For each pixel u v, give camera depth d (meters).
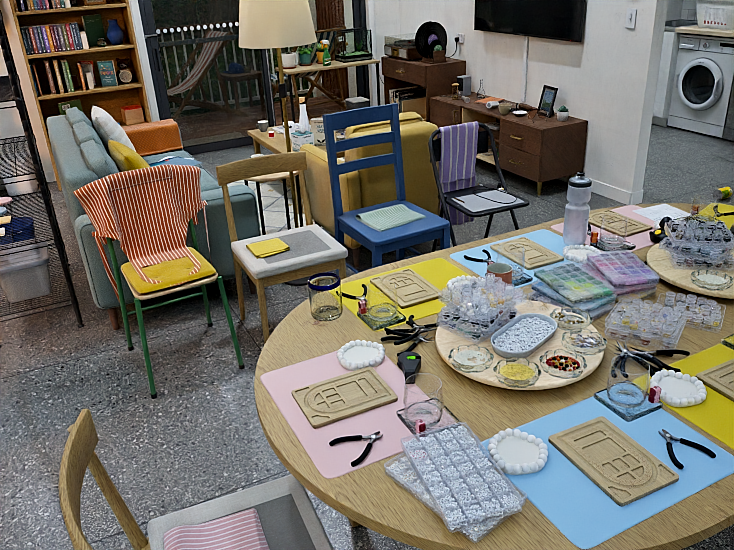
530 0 4.790
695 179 4.915
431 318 1.751
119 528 2.127
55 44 5.068
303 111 4.604
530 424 1.342
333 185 3.245
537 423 1.344
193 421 2.609
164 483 2.303
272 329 3.227
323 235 3.083
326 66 6.039
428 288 1.883
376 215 3.250
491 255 2.087
